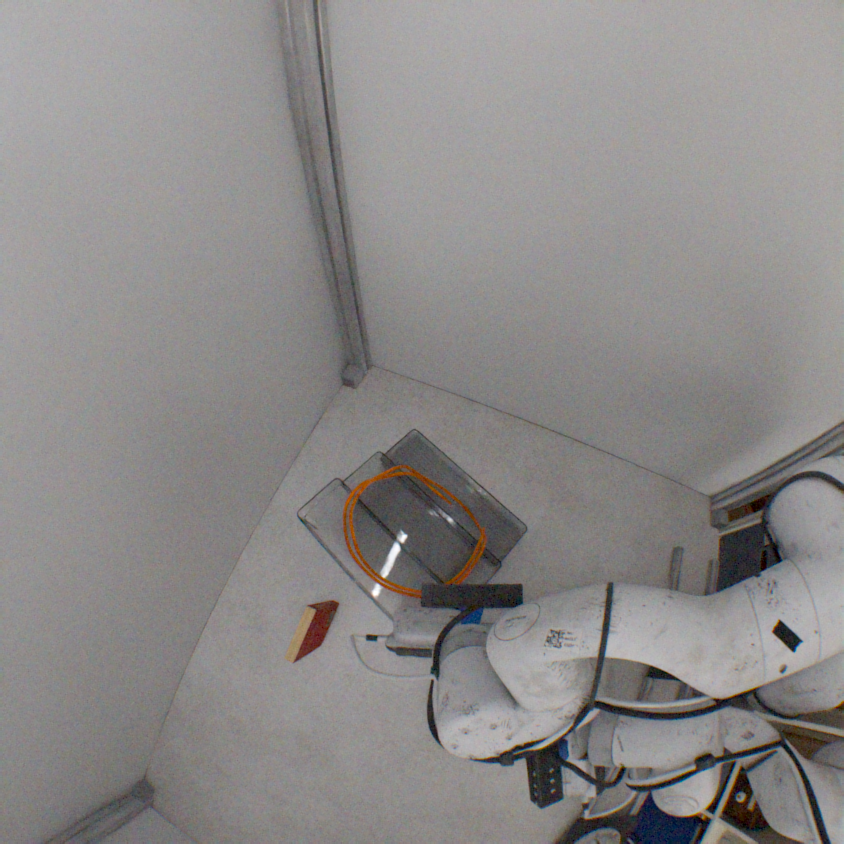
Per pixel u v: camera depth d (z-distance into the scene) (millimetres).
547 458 643
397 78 218
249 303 366
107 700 221
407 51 184
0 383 107
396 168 329
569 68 151
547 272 378
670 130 155
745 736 113
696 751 107
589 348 450
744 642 96
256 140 240
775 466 387
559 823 256
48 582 164
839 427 226
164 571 350
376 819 290
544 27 120
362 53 193
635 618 151
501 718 182
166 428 307
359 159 330
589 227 298
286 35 154
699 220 214
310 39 162
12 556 124
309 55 180
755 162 119
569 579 523
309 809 292
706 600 144
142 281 214
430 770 353
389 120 270
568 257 345
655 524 564
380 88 234
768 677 74
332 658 461
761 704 141
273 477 583
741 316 263
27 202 75
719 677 98
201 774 298
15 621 113
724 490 536
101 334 193
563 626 178
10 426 123
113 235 163
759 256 192
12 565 123
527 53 153
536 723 180
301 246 408
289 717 398
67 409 179
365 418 689
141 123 121
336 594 517
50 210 97
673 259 270
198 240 252
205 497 409
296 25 146
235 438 439
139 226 182
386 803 312
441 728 191
